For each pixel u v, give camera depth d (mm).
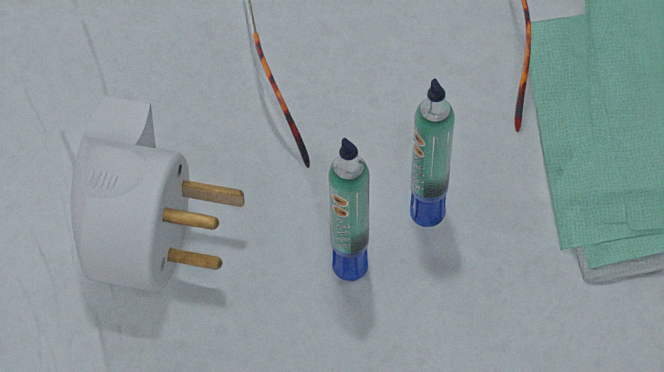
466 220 749
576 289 731
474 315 726
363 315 726
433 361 715
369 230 747
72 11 810
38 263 741
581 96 772
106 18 808
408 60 793
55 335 723
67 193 759
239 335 722
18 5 812
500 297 730
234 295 732
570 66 779
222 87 787
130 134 722
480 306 728
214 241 745
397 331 722
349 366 714
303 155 759
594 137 759
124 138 720
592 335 720
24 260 742
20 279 737
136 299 731
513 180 760
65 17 808
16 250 744
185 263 718
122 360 717
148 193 687
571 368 712
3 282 736
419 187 718
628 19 782
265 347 719
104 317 727
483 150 768
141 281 698
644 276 734
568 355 716
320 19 806
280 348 719
